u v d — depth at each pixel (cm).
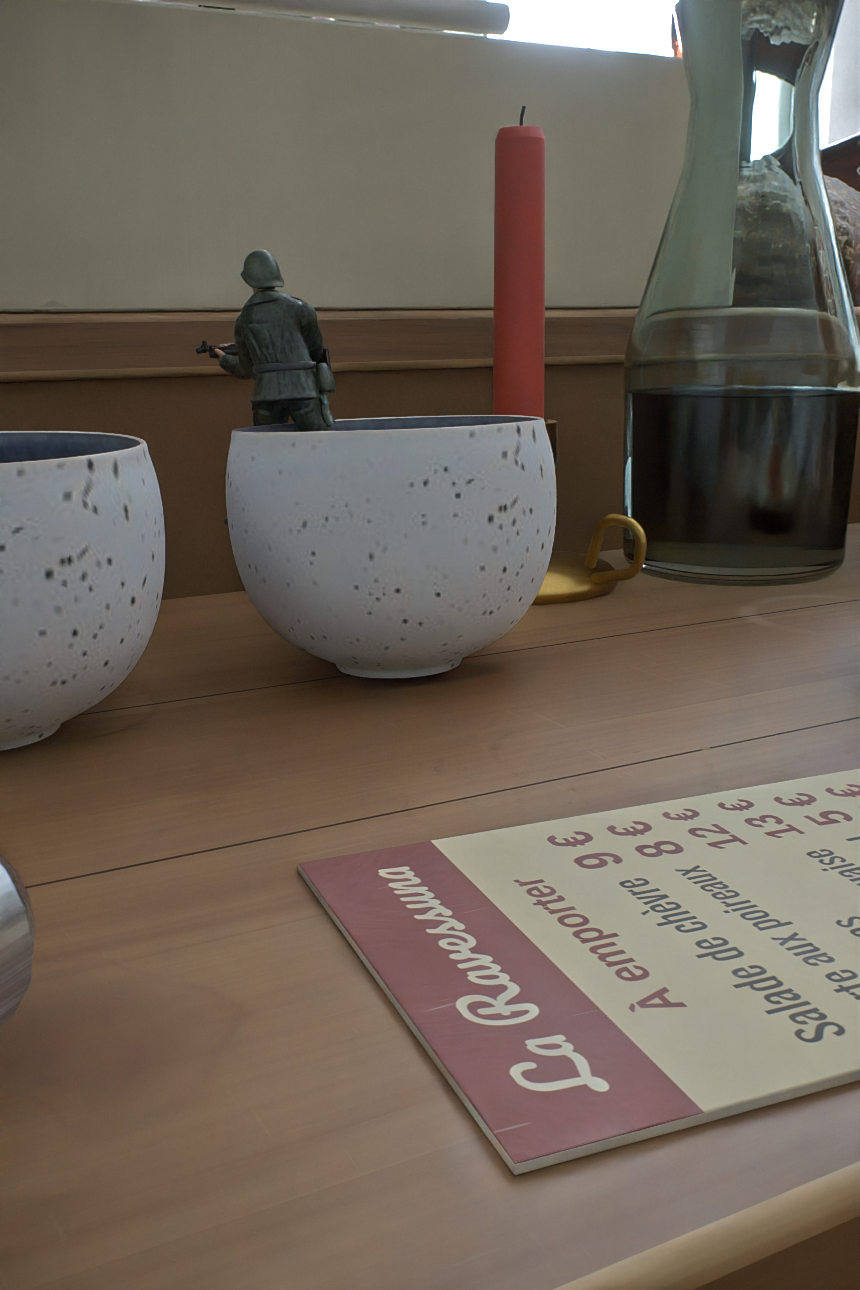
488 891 23.7
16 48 46.4
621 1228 15.1
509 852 25.4
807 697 36.1
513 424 35.2
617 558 57.3
